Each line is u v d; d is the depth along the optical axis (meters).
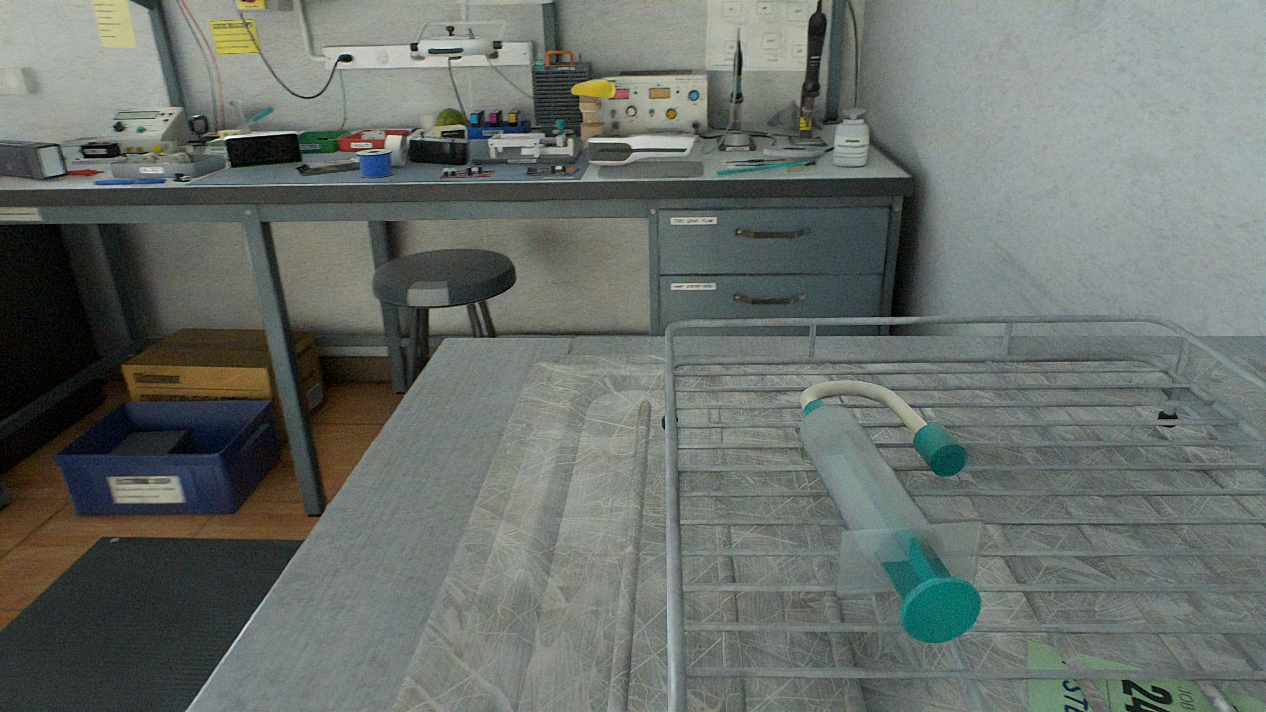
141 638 1.598
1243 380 0.540
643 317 2.514
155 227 2.497
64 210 1.696
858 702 0.310
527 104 2.285
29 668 1.533
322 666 0.332
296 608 0.364
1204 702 0.308
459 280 1.782
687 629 0.301
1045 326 1.069
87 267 2.564
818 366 0.578
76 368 2.427
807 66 1.808
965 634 0.344
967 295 1.363
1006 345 0.511
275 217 1.674
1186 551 0.333
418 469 0.470
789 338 0.632
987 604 0.361
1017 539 0.402
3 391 2.166
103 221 1.700
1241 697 0.310
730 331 1.704
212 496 1.959
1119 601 0.360
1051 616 0.349
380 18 2.220
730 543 0.403
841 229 1.605
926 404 0.457
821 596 0.367
